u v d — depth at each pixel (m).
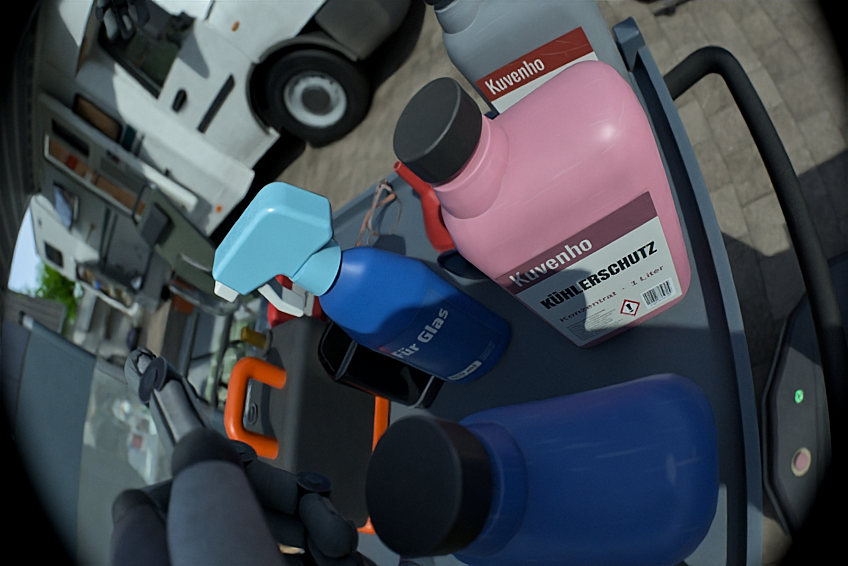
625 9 1.496
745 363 0.196
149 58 2.622
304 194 0.230
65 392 0.517
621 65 0.266
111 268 4.455
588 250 0.195
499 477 0.113
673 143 0.309
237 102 2.550
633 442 0.100
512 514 0.111
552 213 0.175
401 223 0.541
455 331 0.312
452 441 0.104
